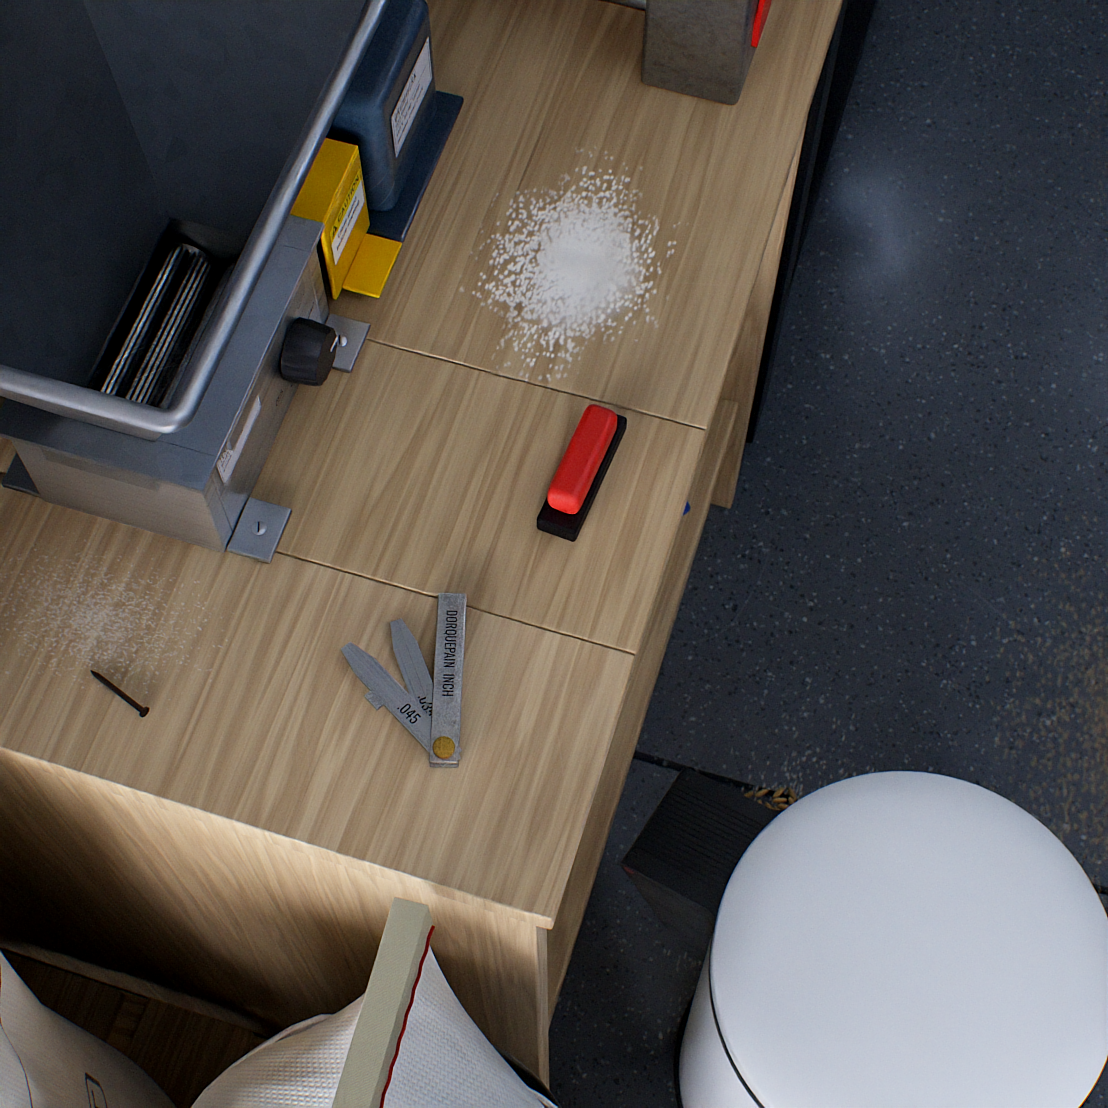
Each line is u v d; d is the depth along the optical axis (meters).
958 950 1.104
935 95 1.970
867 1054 1.077
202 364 0.564
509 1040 1.166
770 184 1.019
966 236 1.884
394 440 0.942
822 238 1.882
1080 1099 1.071
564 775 0.859
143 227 0.894
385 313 0.979
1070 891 1.125
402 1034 0.794
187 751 0.864
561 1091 1.487
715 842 1.156
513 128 1.037
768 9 1.032
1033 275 1.861
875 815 1.147
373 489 0.929
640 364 0.964
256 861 0.929
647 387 0.957
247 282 0.579
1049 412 1.786
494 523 0.920
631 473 0.934
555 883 0.835
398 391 0.956
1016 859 1.132
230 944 1.170
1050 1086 1.070
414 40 0.946
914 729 1.634
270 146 0.867
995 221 1.893
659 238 1.002
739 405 1.563
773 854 1.138
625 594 0.902
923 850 1.134
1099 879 1.570
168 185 0.898
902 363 1.812
